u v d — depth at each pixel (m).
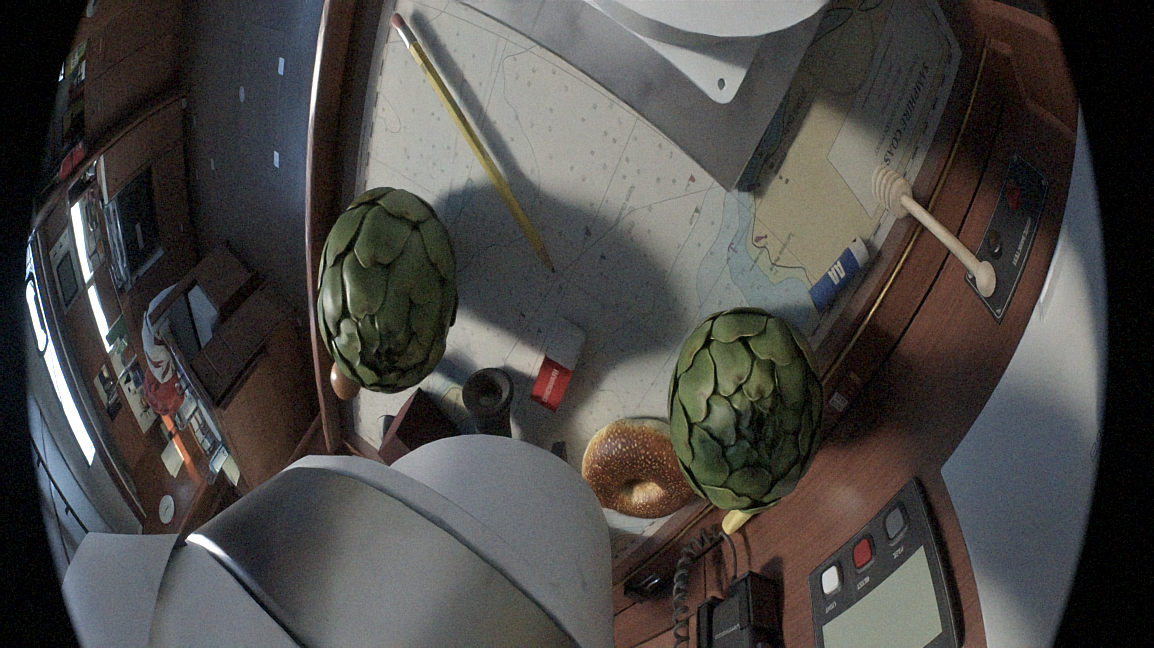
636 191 0.199
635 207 0.203
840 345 0.208
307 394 1.937
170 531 1.352
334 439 0.382
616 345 0.250
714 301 0.219
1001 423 0.062
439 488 0.060
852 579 0.153
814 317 0.205
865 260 0.161
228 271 1.386
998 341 0.087
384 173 0.224
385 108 0.201
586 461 0.280
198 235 1.577
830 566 0.176
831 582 0.167
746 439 0.139
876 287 0.181
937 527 0.108
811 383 0.136
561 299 0.242
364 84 0.194
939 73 0.098
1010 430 0.054
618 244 0.216
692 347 0.171
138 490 1.183
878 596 0.126
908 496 0.133
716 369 0.152
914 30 0.096
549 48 0.157
